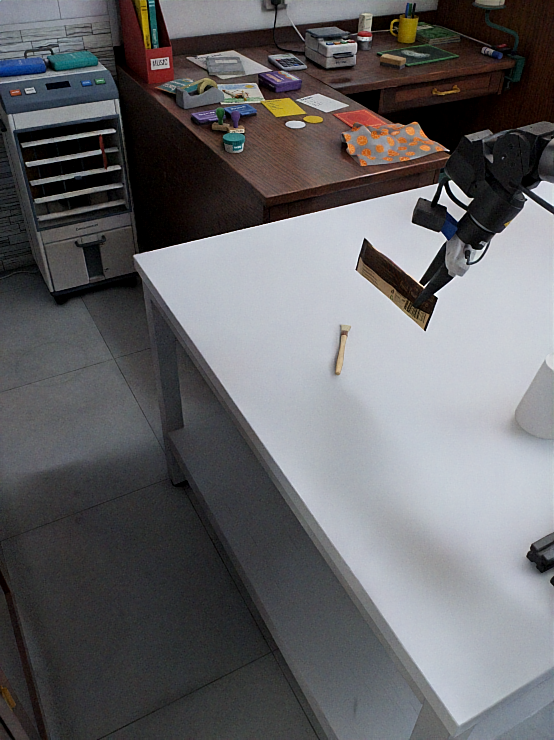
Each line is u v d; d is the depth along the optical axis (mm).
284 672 1497
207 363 1167
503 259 1459
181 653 1525
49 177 2263
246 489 1596
